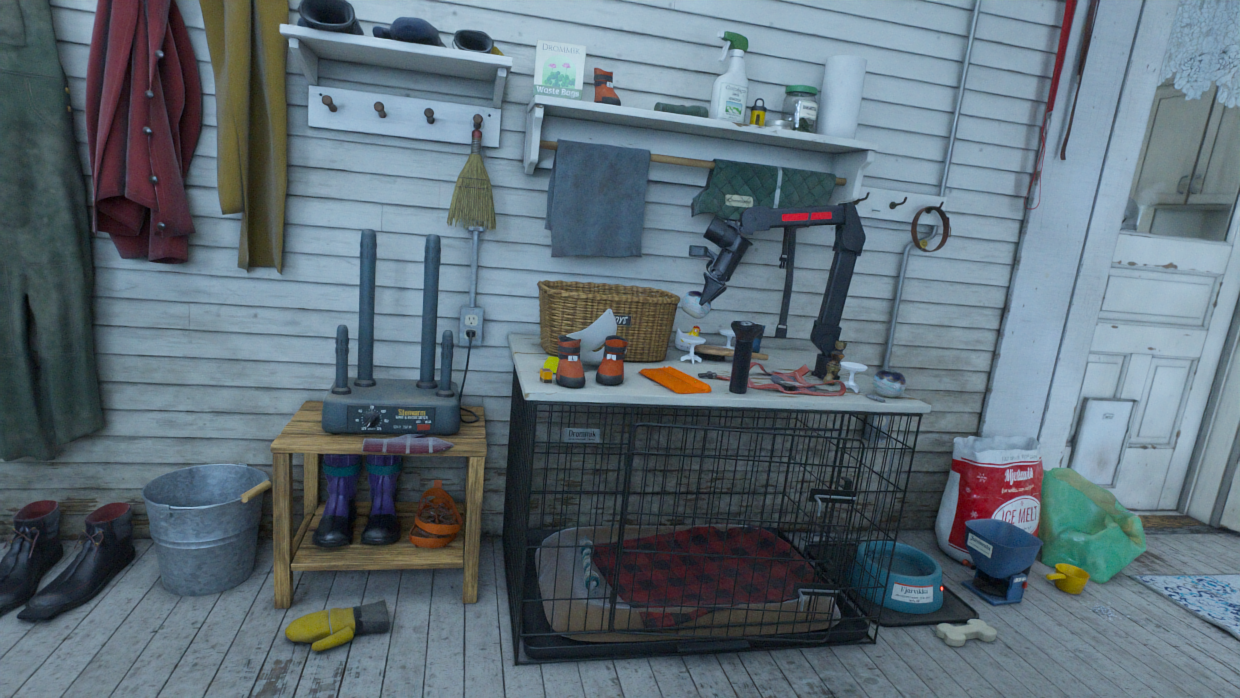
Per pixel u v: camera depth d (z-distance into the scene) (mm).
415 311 1870
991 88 2101
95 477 1786
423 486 1986
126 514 1696
